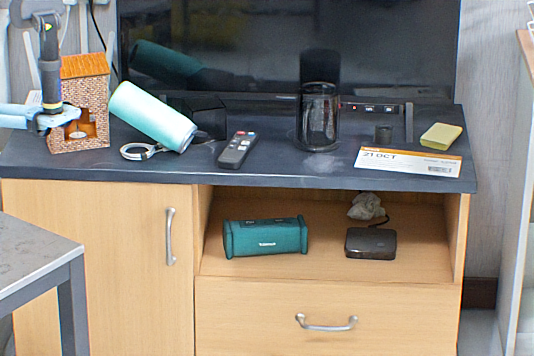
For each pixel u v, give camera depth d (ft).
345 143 9.380
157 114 9.061
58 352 9.664
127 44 9.461
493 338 10.505
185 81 9.563
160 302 9.427
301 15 9.300
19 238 7.771
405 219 10.154
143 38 9.435
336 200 10.430
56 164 9.024
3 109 6.456
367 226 10.047
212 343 9.556
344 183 8.919
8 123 6.269
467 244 10.690
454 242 9.353
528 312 10.384
